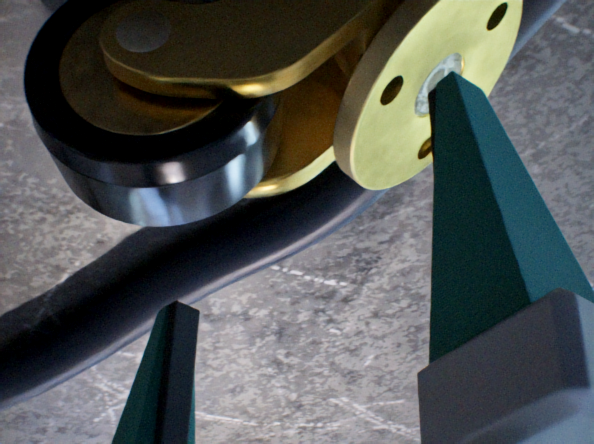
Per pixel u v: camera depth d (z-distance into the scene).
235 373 0.269
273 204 0.219
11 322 0.237
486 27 0.168
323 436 0.303
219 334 0.255
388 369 0.281
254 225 0.217
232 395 0.277
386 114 0.158
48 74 0.159
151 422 0.155
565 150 0.225
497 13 0.168
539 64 0.204
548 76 0.207
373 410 0.296
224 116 0.153
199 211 0.162
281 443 0.302
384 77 0.150
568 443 0.089
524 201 0.113
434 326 0.106
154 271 0.225
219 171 0.156
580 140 0.223
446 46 0.159
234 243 0.217
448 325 0.104
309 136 0.174
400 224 0.234
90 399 0.267
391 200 0.227
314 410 0.291
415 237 0.239
